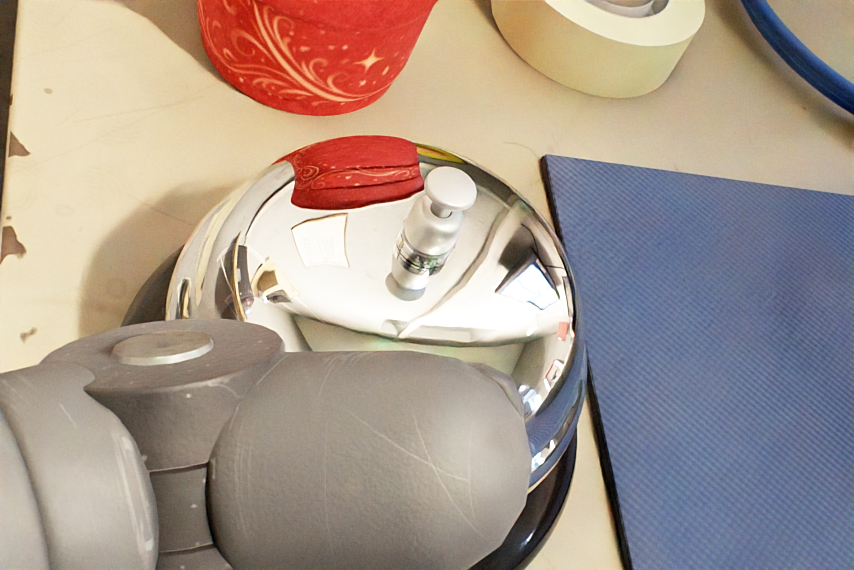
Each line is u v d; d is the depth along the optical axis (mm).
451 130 261
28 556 73
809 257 267
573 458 203
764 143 295
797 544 215
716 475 219
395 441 80
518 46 284
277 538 82
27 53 236
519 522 188
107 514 76
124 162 226
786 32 309
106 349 90
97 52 242
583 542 204
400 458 80
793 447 230
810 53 306
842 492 226
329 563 83
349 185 171
